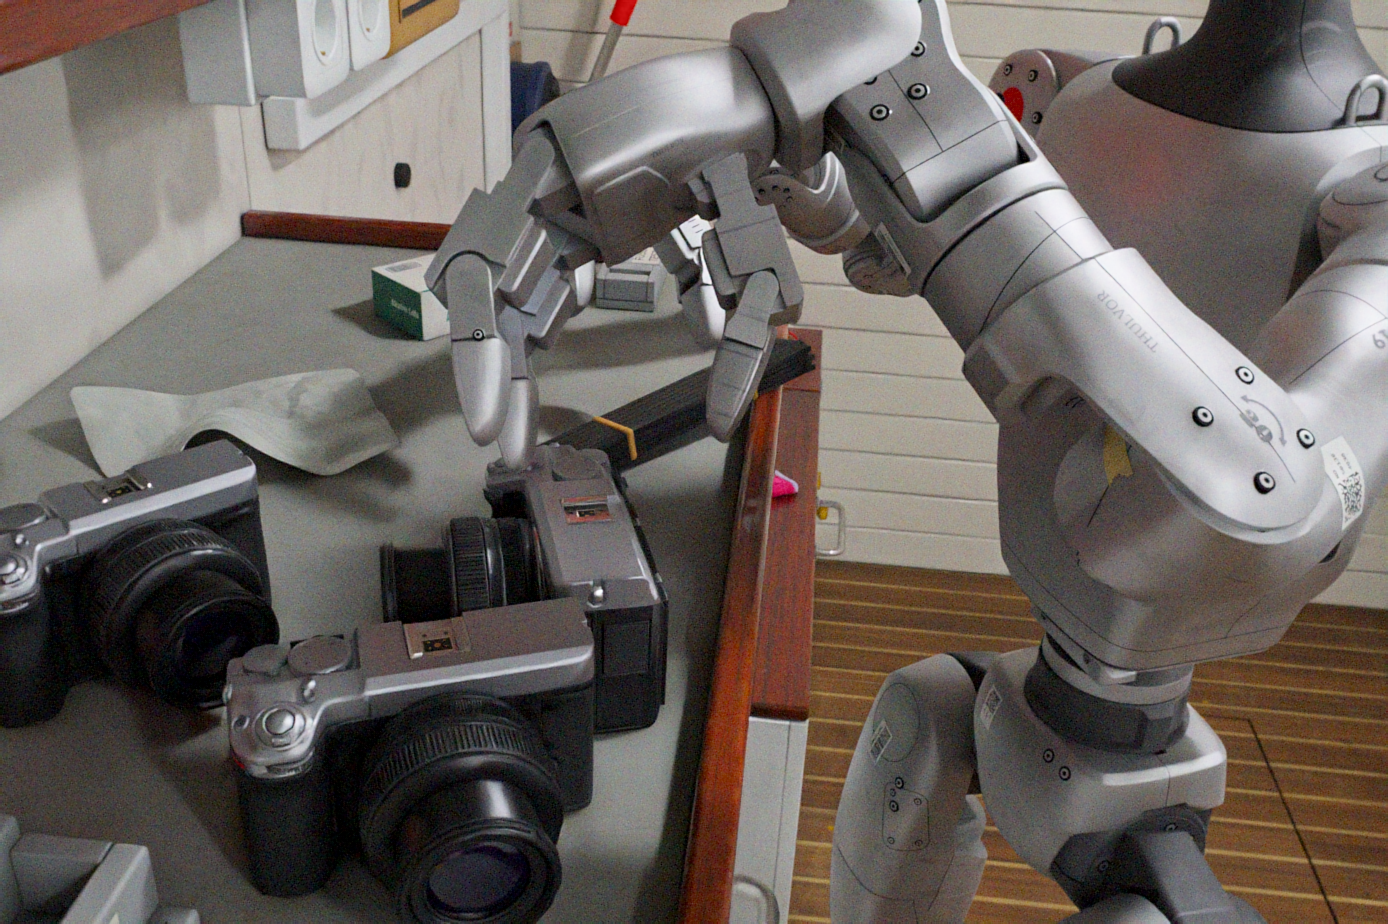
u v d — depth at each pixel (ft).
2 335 2.485
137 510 1.763
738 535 2.112
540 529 1.767
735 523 2.157
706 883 1.445
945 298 1.415
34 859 1.363
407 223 3.451
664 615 1.739
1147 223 1.960
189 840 1.557
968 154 1.407
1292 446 1.295
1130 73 2.122
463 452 2.462
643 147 1.377
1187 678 2.449
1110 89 2.137
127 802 1.609
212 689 1.708
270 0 2.527
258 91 2.619
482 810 1.342
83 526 1.720
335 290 3.178
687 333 3.032
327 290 3.176
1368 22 6.135
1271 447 1.282
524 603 1.731
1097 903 2.441
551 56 6.584
